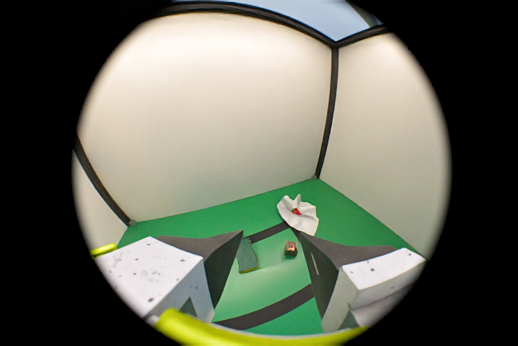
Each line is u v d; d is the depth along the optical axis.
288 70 0.351
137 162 0.293
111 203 0.267
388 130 0.282
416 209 0.206
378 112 0.299
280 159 0.548
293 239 0.359
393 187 0.297
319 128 0.551
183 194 0.431
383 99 0.263
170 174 0.371
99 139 0.184
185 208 0.467
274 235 0.380
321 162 0.652
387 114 0.268
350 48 0.280
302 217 0.444
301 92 0.416
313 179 0.711
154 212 0.405
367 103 0.329
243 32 0.232
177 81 0.245
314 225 0.394
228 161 0.447
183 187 0.417
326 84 0.435
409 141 0.217
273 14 0.199
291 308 0.172
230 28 0.212
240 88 0.331
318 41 0.310
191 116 0.315
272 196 0.585
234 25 0.209
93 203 0.186
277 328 0.131
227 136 0.397
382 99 0.266
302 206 0.490
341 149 0.519
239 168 0.483
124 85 0.168
